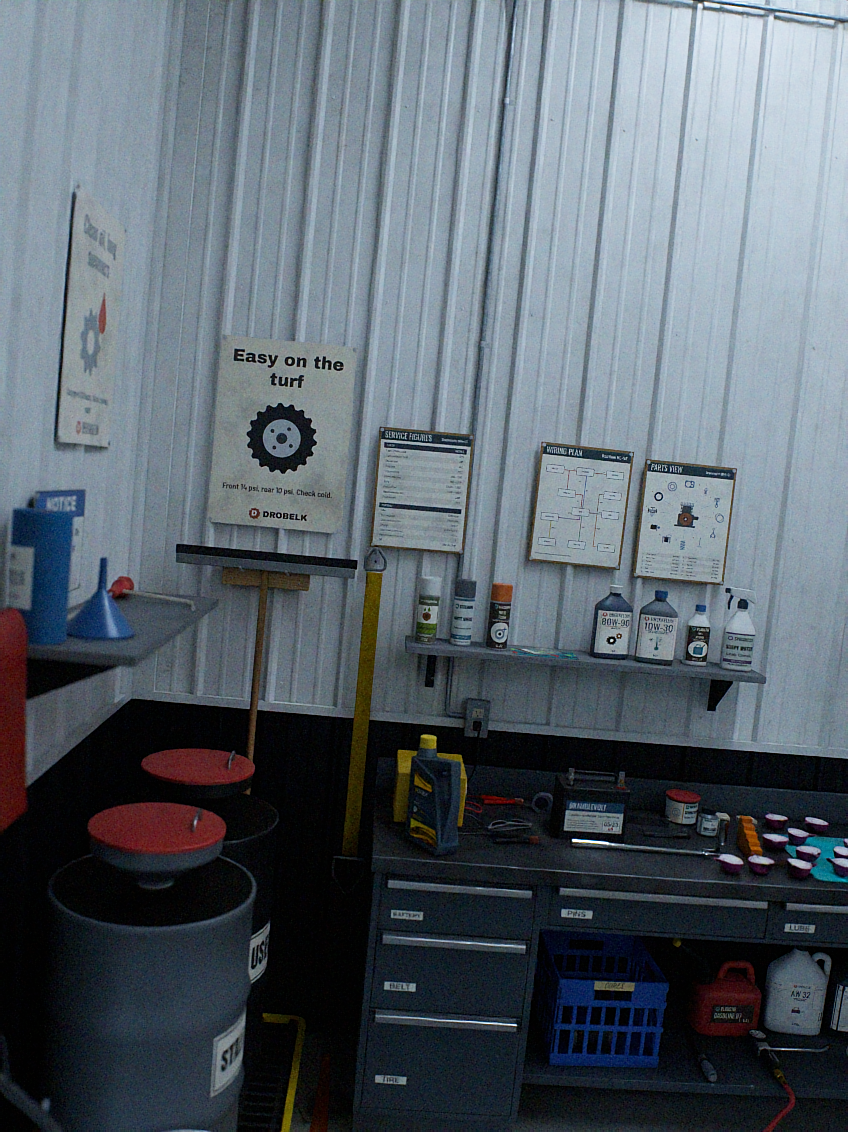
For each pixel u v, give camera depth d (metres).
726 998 3.114
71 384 2.307
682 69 3.074
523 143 3.079
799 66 3.085
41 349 2.148
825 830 3.192
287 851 3.256
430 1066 2.725
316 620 3.191
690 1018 3.182
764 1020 3.208
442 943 2.664
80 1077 2.115
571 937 3.195
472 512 3.177
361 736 3.166
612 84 3.070
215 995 2.178
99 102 2.354
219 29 3.016
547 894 2.691
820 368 3.174
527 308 3.119
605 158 3.088
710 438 3.182
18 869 2.289
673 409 3.170
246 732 3.216
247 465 3.118
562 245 3.111
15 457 2.060
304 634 3.194
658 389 3.144
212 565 3.075
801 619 3.246
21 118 1.903
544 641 3.223
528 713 3.239
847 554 3.219
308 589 3.130
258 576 3.115
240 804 2.906
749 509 3.207
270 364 3.093
